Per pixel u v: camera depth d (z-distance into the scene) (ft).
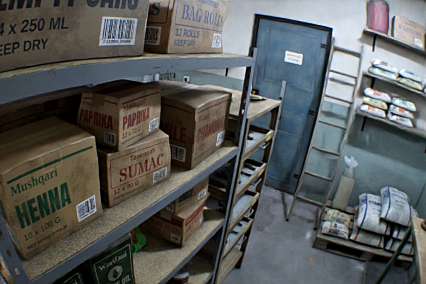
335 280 6.578
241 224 6.237
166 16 2.139
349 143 9.352
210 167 3.244
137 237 3.332
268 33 10.027
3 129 1.731
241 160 4.207
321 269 7.066
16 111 1.823
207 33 2.821
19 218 1.298
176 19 2.196
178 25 2.254
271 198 10.791
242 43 10.341
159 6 2.138
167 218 3.512
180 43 2.381
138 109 2.207
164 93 3.118
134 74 1.730
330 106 9.391
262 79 10.640
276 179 11.399
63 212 1.666
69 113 2.393
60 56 1.341
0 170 1.188
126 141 2.154
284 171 11.173
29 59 1.161
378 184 9.078
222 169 5.590
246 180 5.281
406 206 6.975
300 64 9.806
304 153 10.604
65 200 1.668
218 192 4.655
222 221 4.260
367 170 9.206
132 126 2.182
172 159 3.113
